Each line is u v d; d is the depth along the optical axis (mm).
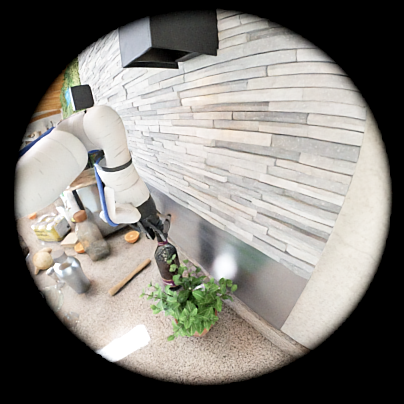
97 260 741
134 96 470
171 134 390
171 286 577
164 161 476
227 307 534
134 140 587
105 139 247
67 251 794
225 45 205
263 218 278
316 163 187
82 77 909
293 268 266
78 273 555
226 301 537
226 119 258
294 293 311
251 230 309
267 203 262
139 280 645
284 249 267
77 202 717
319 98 158
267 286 367
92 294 587
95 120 231
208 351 421
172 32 162
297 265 256
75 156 201
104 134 242
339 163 168
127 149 308
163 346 436
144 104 438
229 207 332
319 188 197
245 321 489
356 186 181
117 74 500
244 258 393
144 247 806
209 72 244
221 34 201
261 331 443
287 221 249
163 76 327
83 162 219
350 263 215
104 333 461
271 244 288
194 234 548
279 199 243
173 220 640
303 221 225
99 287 616
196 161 361
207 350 423
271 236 284
